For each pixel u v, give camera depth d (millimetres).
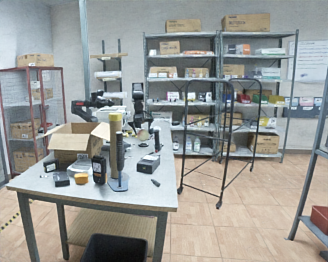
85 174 987
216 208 1937
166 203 769
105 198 846
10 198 2495
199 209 2000
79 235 1545
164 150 1327
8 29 2848
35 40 3507
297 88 2764
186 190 2391
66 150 1218
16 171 2967
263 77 2758
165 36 3121
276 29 2691
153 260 857
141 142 1521
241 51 2671
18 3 2999
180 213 1985
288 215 1652
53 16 3913
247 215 1768
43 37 3741
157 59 3485
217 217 1829
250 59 2945
